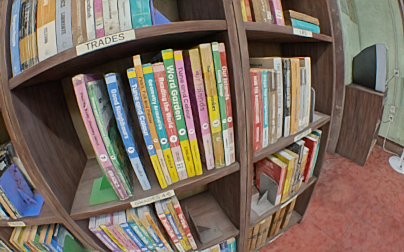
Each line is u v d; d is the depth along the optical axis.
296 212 0.846
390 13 0.561
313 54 0.536
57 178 0.267
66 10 0.166
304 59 0.414
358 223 0.619
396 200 0.542
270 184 0.592
